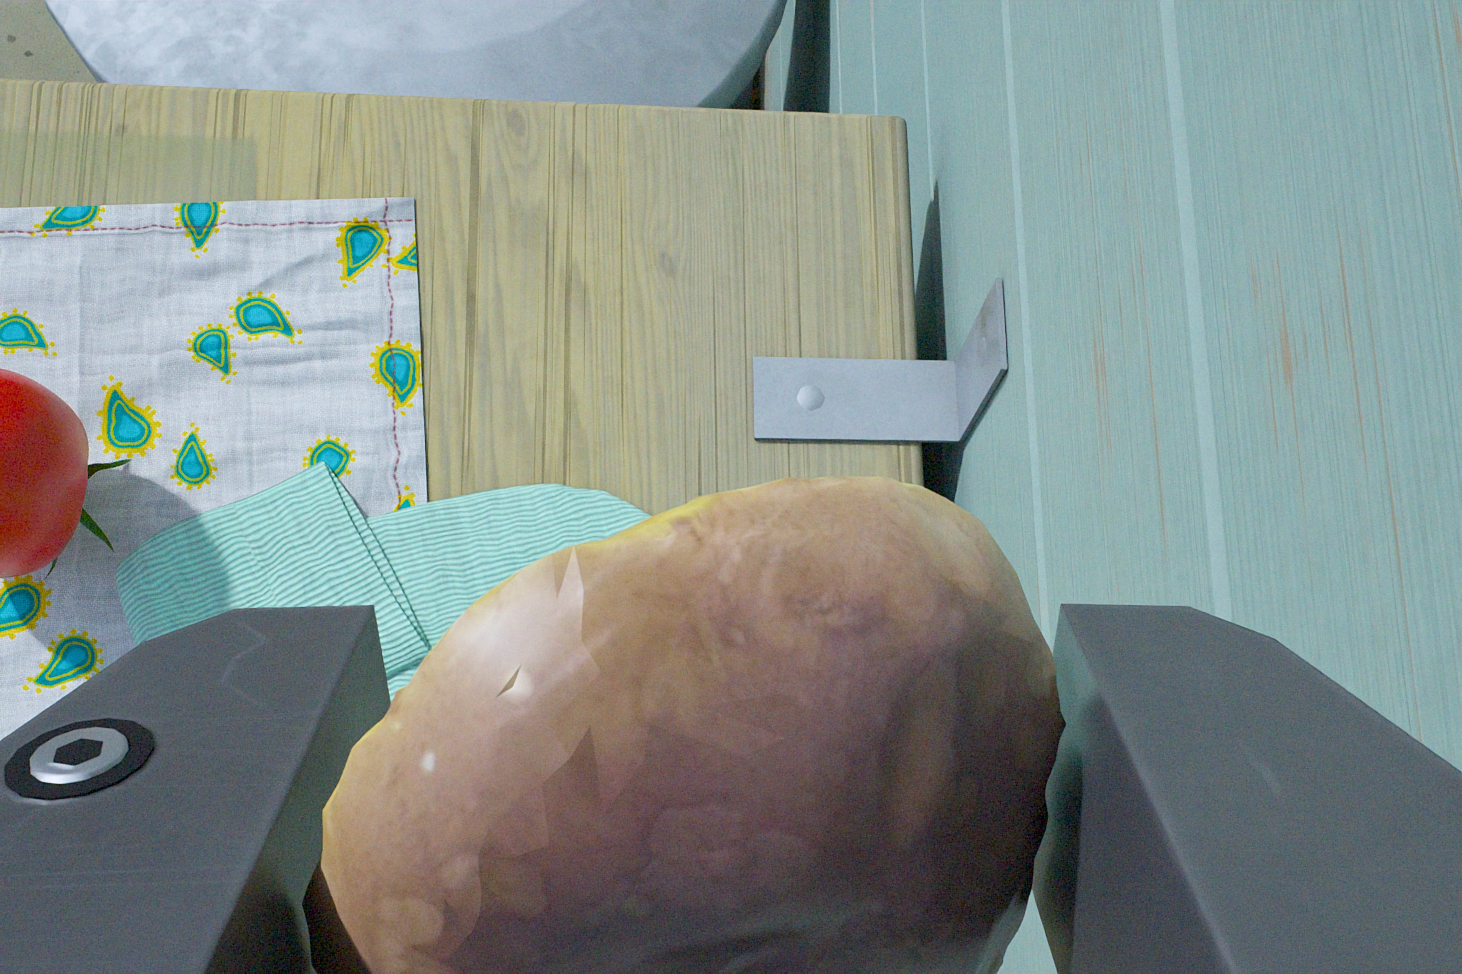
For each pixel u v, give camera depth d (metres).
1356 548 0.198
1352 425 0.199
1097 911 0.089
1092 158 0.318
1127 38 0.294
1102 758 0.088
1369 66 0.194
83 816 0.074
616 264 0.453
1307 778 0.080
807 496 0.078
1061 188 0.343
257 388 0.429
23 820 0.074
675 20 0.749
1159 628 0.096
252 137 0.448
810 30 0.916
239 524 0.413
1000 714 0.085
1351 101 0.199
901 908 0.082
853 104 0.712
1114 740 0.085
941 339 0.490
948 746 0.081
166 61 0.715
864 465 0.447
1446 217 0.175
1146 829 0.079
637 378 0.445
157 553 0.403
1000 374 0.398
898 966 0.086
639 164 0.461
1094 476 0.318
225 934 0.067
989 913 0.089
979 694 0.083
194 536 0.407
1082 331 0.326
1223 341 0.245
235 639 0.091
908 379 0.453
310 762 0.080
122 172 0.441
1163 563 0.274
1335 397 0.204
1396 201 0.187
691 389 0.447
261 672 0.087
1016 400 0.387
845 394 0.450
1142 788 0.079
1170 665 0.091
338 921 0.075
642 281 0.453
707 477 0.441
